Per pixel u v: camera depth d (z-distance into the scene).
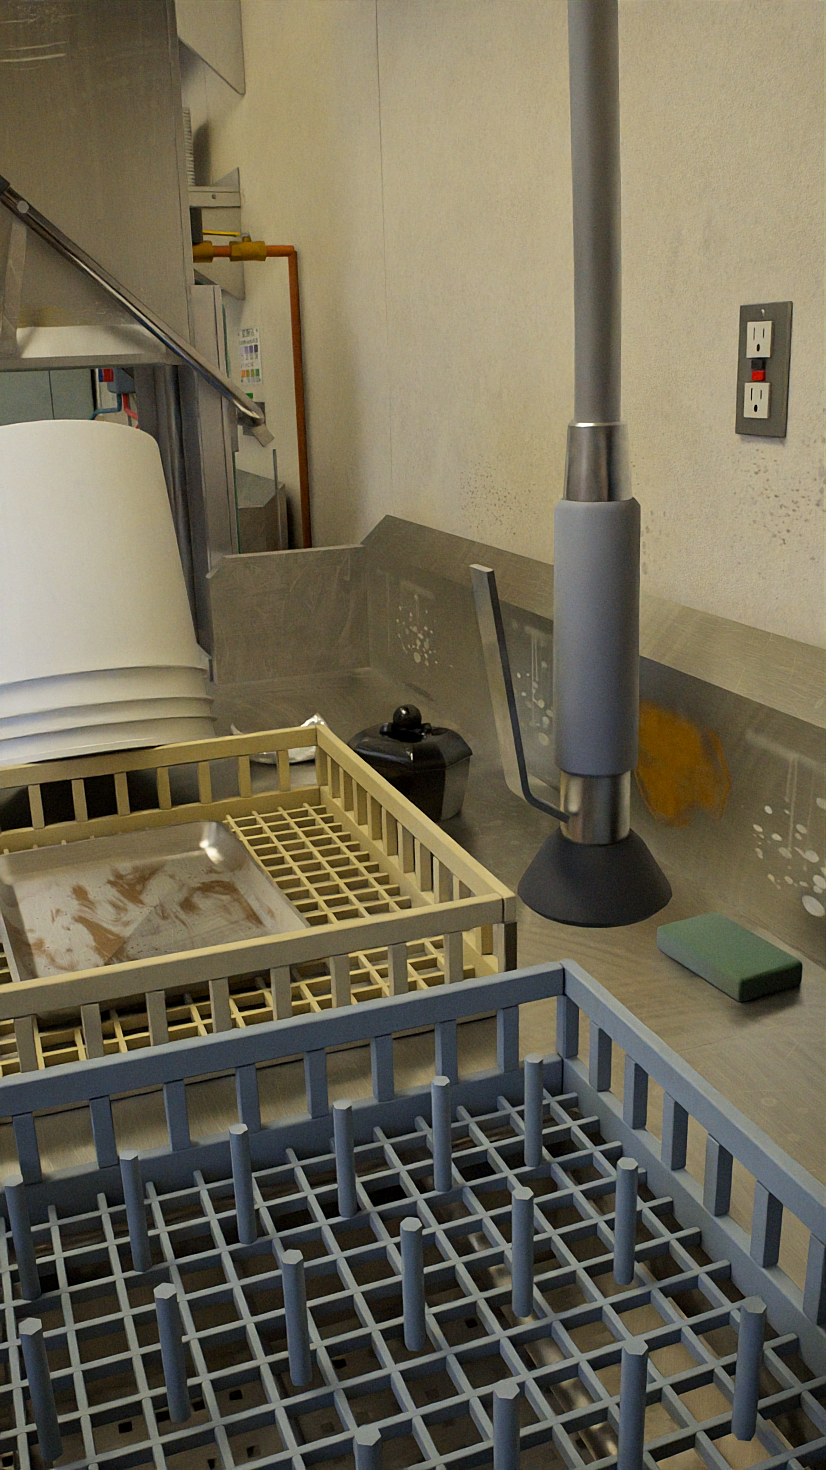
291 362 2.480
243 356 2.839
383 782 1.172
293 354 2.385
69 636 1.278
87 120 1.694
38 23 1.639
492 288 1.567
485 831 1.313
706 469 1.181
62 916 1.104
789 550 1.079
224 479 1.891
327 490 2.362
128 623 1.308
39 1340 0.531
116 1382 0.764
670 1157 0.710
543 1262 0.862
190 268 1.795
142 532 1.345
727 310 1.115
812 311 1.007
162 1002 0.840
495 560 1.589
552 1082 0.835
